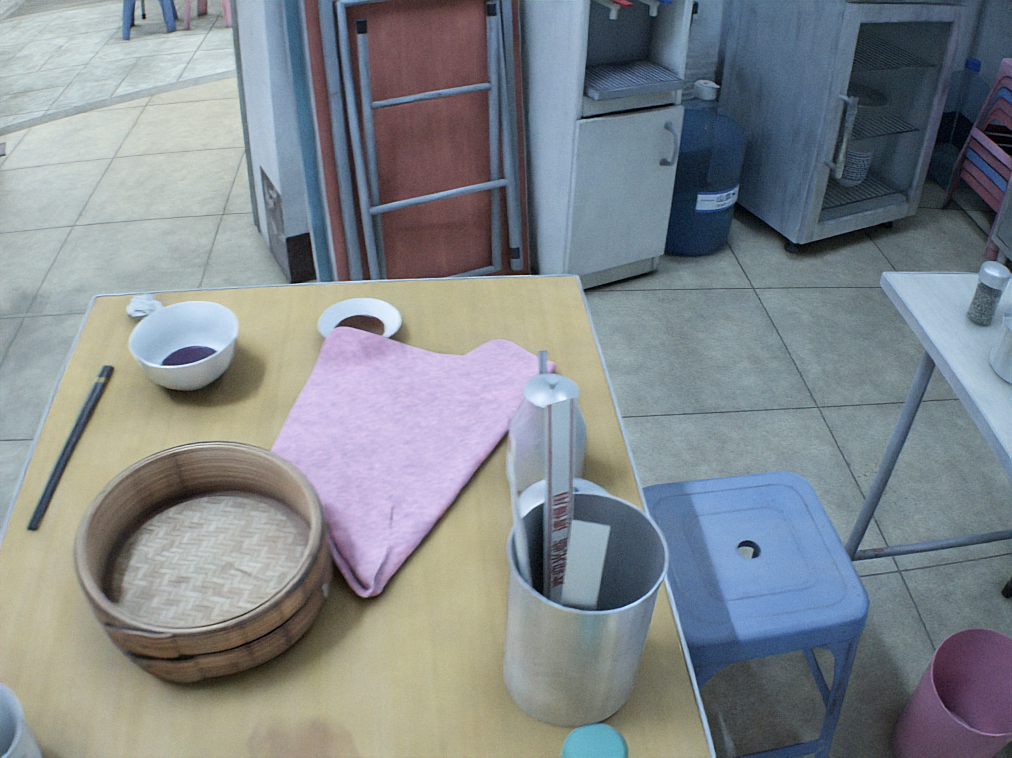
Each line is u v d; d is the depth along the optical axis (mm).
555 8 1932
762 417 2005
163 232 2568
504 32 2012
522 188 2259
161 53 3893
